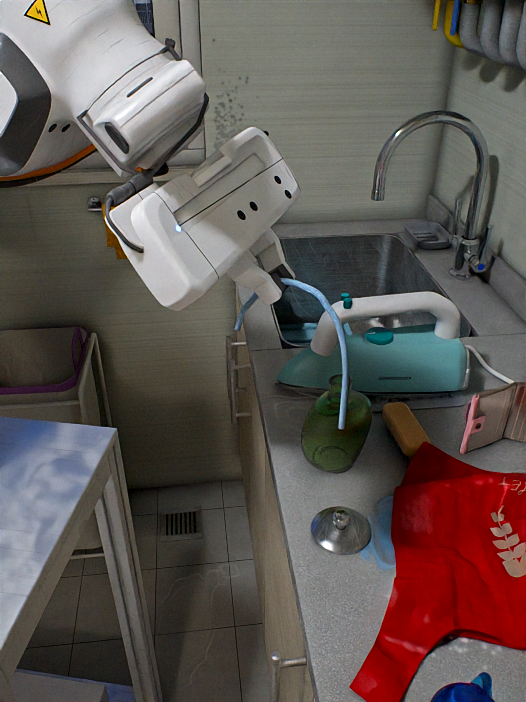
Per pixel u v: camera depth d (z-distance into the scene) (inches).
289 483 30.19
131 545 39.08
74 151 20.62
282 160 21.09
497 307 45.51
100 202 56.16
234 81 52.17
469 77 50.63
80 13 15.91
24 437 33.80
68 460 32.28
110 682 55.53
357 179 58.24
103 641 58.93
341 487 29.97
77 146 20.42
